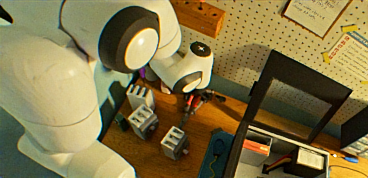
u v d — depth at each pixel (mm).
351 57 723
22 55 165
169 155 715
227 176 644
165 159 727
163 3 310
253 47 720
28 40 170
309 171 893
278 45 706
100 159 339
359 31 631
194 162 782
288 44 699
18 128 319
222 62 791
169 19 343
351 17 593
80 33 195
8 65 161
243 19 623
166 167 719
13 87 171
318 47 701
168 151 678
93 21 193
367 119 917
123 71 249
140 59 257
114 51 215
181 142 685
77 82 212
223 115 923
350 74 796
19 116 195
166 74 562
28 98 180
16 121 313
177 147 672
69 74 197
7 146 314
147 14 243
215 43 711
